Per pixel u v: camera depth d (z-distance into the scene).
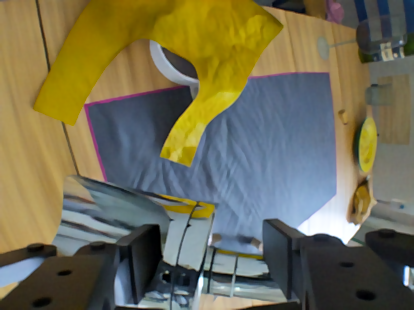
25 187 0.217
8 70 0.193
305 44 0.463
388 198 1.308
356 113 0.653
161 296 0.069
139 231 0.081
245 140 0.389
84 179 0.128
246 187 0.403
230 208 0.389
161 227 0.141
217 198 0.370
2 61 0.188
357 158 0.641
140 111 0.285
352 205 0.718
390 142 1.009
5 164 0.203
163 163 0.312
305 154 0.497
